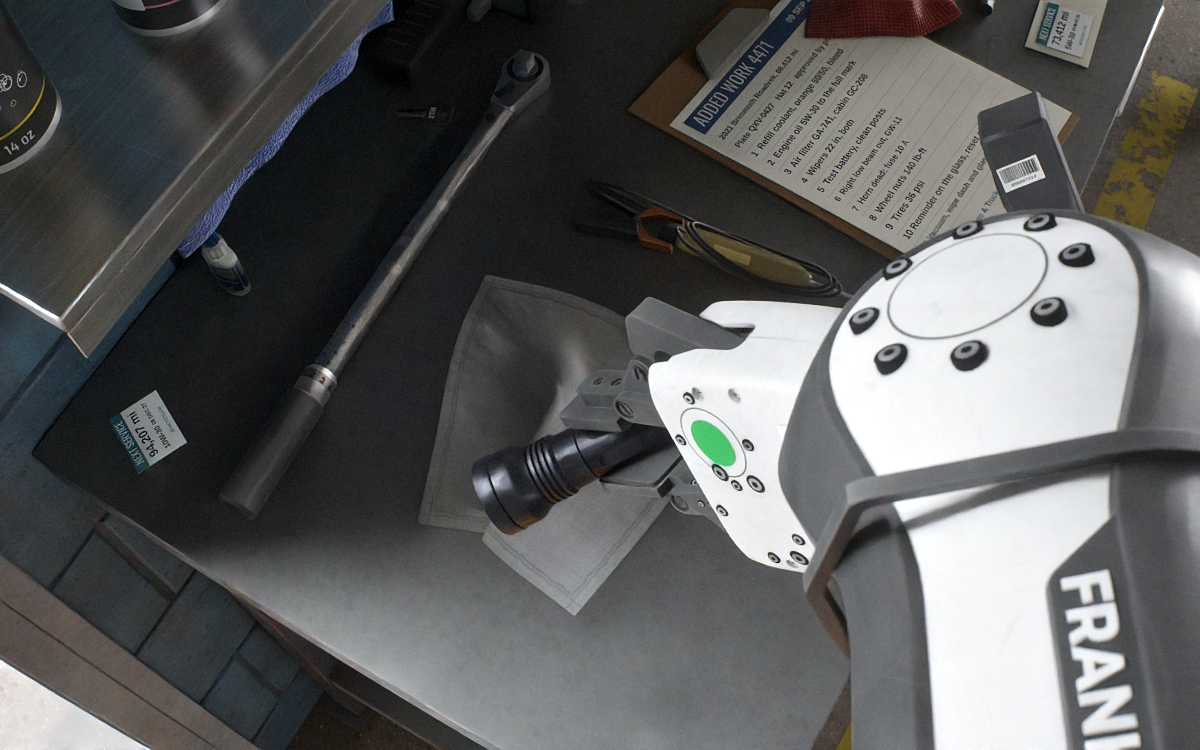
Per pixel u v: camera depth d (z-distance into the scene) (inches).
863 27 43.49
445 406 37.71
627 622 34.43
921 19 43.42
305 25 24.03
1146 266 8.76
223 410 38.04
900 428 8.77
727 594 34.67
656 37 44.20
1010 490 7.93
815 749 66.21
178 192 22.61
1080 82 42.57
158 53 23.94
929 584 7.87
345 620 34.79
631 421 19.98
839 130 41.71
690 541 35.44
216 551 35.90
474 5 43.89
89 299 21.63
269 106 23.95
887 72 42.82
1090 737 6.41
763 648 33.90
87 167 22.69
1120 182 82.42
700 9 44.75
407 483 36.65
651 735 32.94
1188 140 83.90
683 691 33.46
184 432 37.75
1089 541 7.34
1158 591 6.89
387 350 38.75
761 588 34.70
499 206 41.06
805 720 32.92
